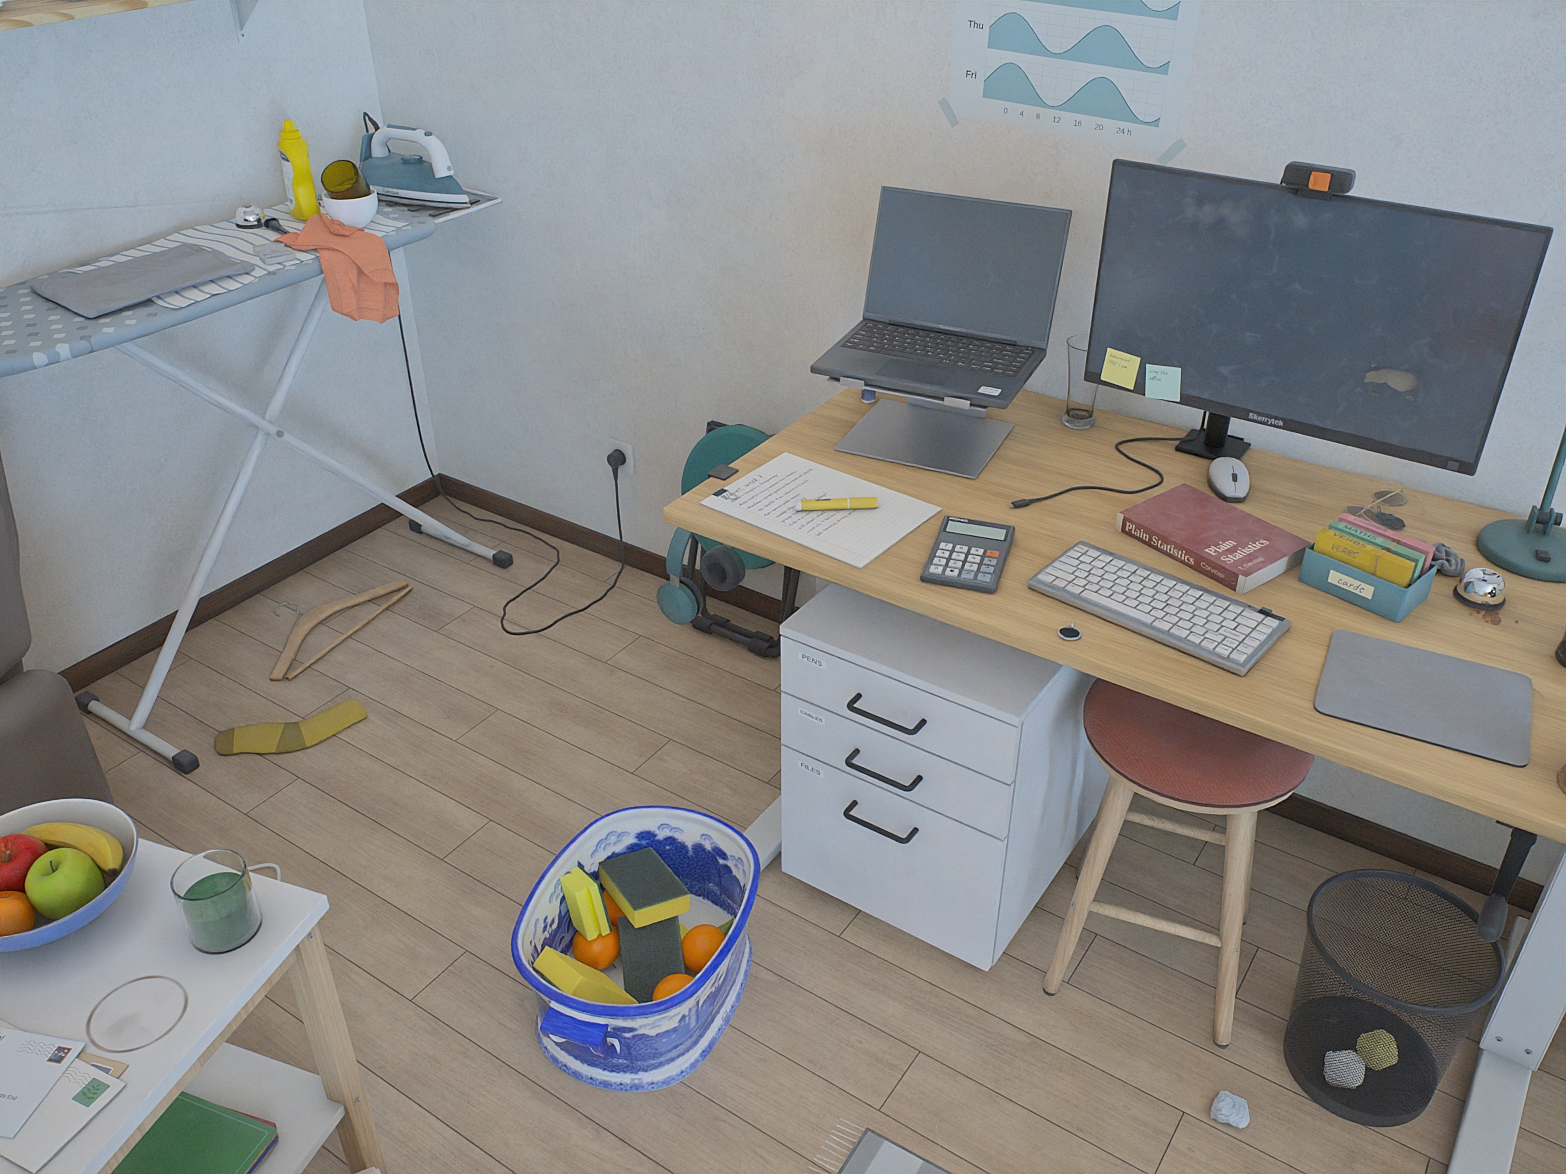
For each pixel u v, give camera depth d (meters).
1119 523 1.878
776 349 2.638
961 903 2.024
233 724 2.680
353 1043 2.019
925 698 1.868
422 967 2.145
